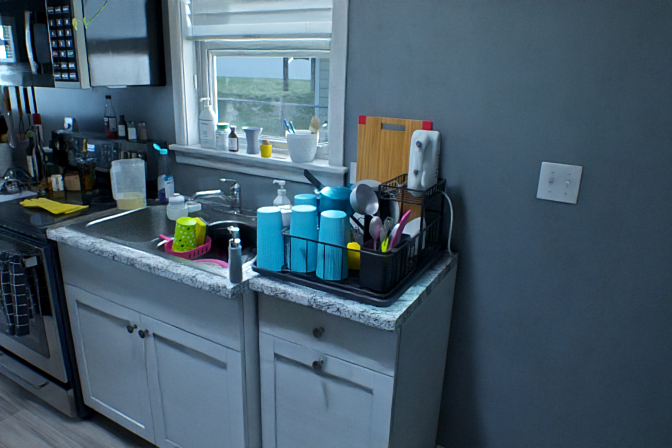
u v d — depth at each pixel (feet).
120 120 7.443
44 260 5.942
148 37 6.667
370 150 5.449
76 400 6.723
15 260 5.834
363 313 4.114
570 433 5.377
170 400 5.670
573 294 4.988
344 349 4.453
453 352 5.867
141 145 7.082
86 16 5.827
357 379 4.467
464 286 5.579
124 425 6.336
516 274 5.239
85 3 5.783
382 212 5.032
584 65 4.414
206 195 6.216
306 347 4.694
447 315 5.575
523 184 4.965
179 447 5.806
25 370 7.042
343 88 5.662
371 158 5.466
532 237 5.055
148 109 7.440
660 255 4.491
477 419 5.935
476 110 5.012
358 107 5.672
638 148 4.365
